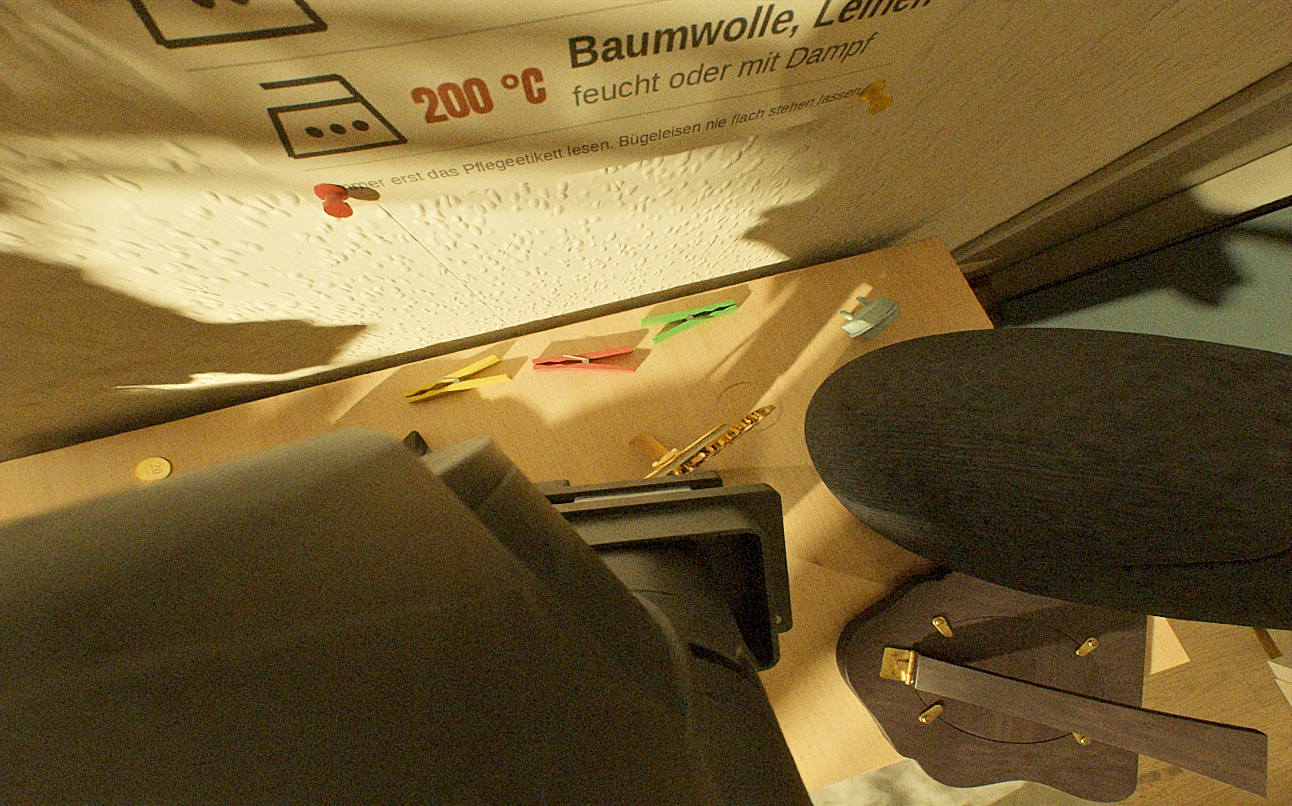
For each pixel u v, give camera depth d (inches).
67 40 3.14
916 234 13.98
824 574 11.28
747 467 11.61
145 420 12.13
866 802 15.66
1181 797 42.94
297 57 3.51
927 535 8.01
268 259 6.33
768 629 4.81
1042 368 6.03
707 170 7.05
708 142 5.90
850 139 7.26
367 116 4.22
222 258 6.03
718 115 5.47
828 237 11.98
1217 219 31.68
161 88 3.53
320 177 4.88
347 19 3.32
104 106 3.65
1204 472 4.71
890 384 7.94
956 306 12.56
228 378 10.62
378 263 7.22
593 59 4.25
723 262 11.74
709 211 8.52
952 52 5.78
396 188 5.31
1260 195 29.38
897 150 8.07
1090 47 6.47
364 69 3.74
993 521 6.52
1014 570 6.98
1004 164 10.10
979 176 10.43
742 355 12.07
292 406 11.34
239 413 11.26
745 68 4.88
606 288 11.35
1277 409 4.64
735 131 5.85
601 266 9.82
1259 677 45.01
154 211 4.90
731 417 11.79
